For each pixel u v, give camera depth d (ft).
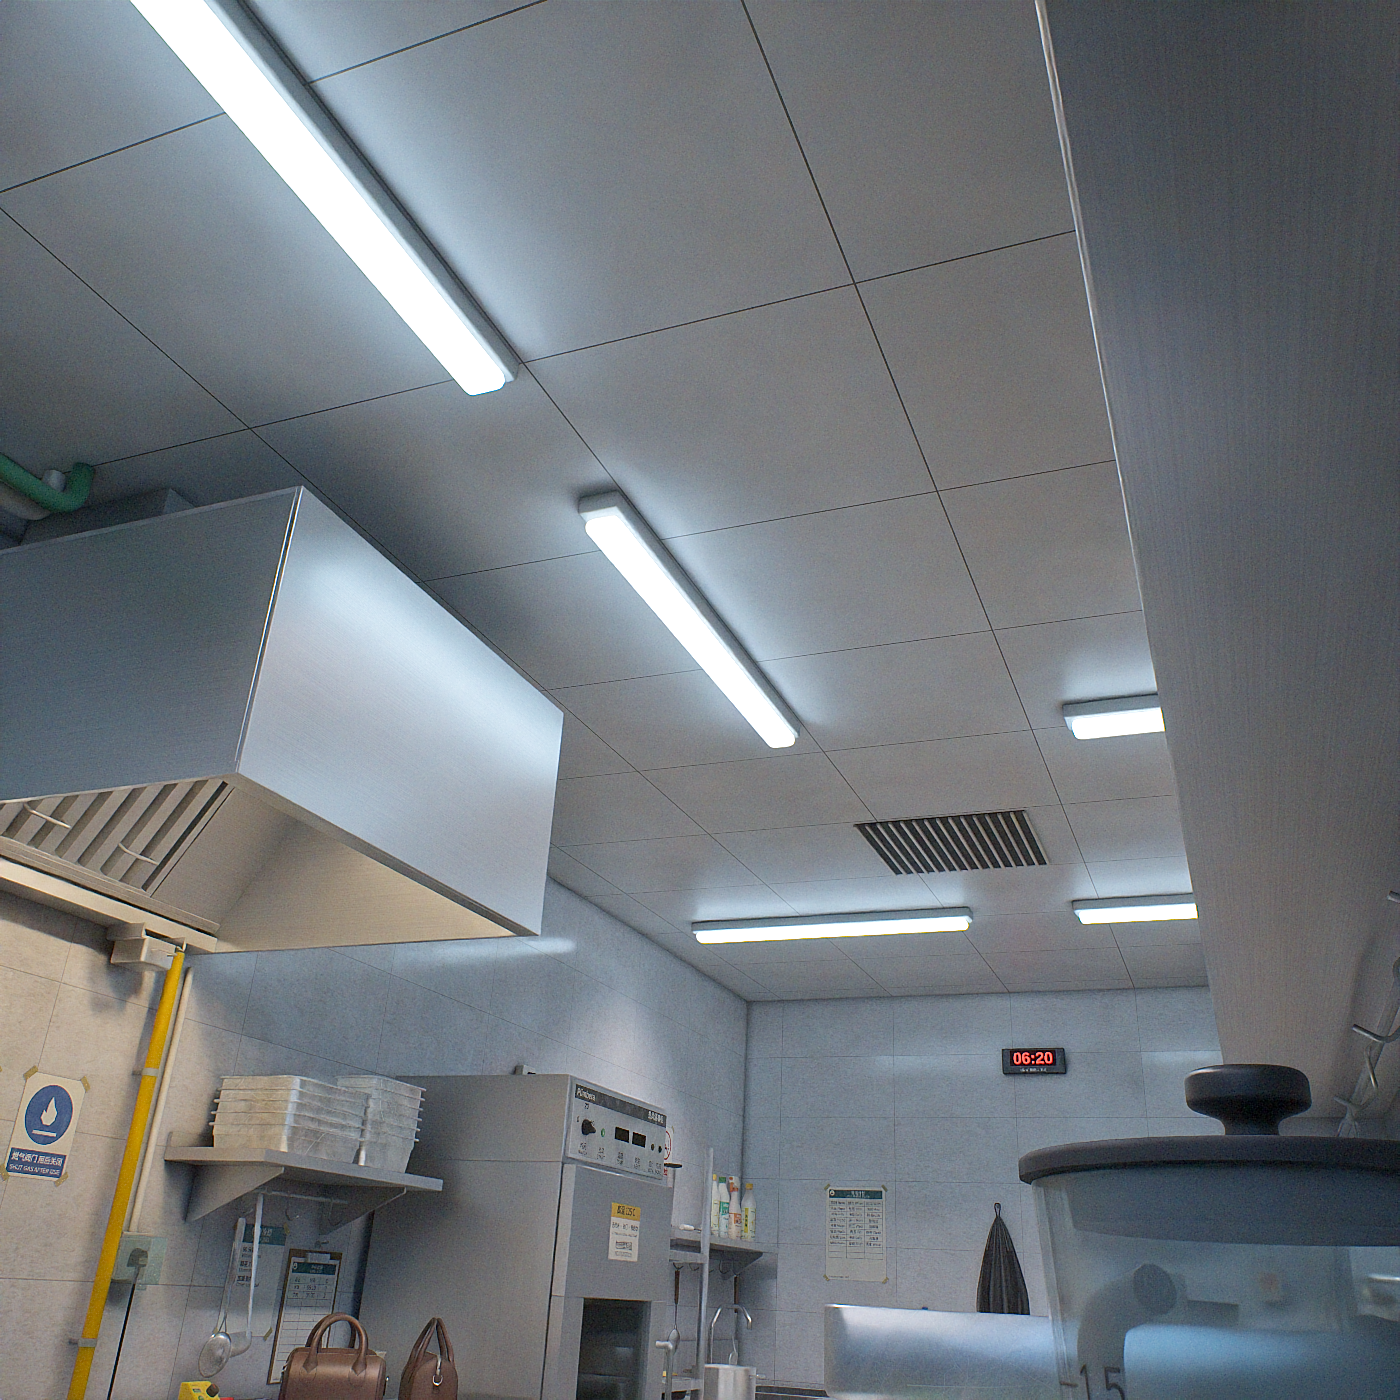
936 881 15.718
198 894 10.162
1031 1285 19.026
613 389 7.476
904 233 6.281
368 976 12.651
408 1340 11.484
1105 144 1.316
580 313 6.910
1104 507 8.311
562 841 15.044
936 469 8.028
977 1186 19.881
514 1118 12.009
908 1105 20.786
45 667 7.554
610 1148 12.489
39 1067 9.055
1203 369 1.618
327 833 7.429
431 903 9.762
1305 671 2.344
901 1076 21.023
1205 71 1.234
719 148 5.873
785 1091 21.641
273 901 10.352
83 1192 9.273
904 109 5.632
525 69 5.544
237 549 7.351
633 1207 12.563
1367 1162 1.160
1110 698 10.855
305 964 11.804
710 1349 18.423
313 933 10.064
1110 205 1.388
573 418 7.744
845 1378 2.393
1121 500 8.230
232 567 7.301
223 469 8.423
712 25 5.307
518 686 9.469
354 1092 10.770
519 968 15.377
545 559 9.255
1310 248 1.429
